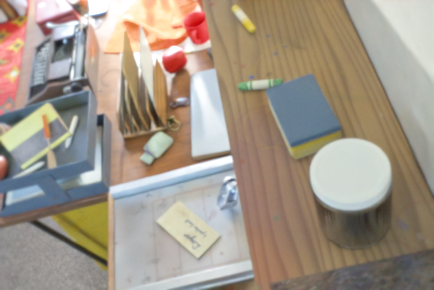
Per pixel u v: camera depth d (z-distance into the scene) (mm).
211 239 1196
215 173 1311
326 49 727
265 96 703
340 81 687
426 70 479
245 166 644
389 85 634
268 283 549
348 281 528
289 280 544
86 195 1531
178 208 1268
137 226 1274
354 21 741
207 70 1696
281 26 777
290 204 598
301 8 790
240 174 639
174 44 1834
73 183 1551
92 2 2102
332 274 536
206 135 1535
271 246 573
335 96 674
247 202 613
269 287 546
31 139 1502
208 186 1292
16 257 2398
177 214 1258
